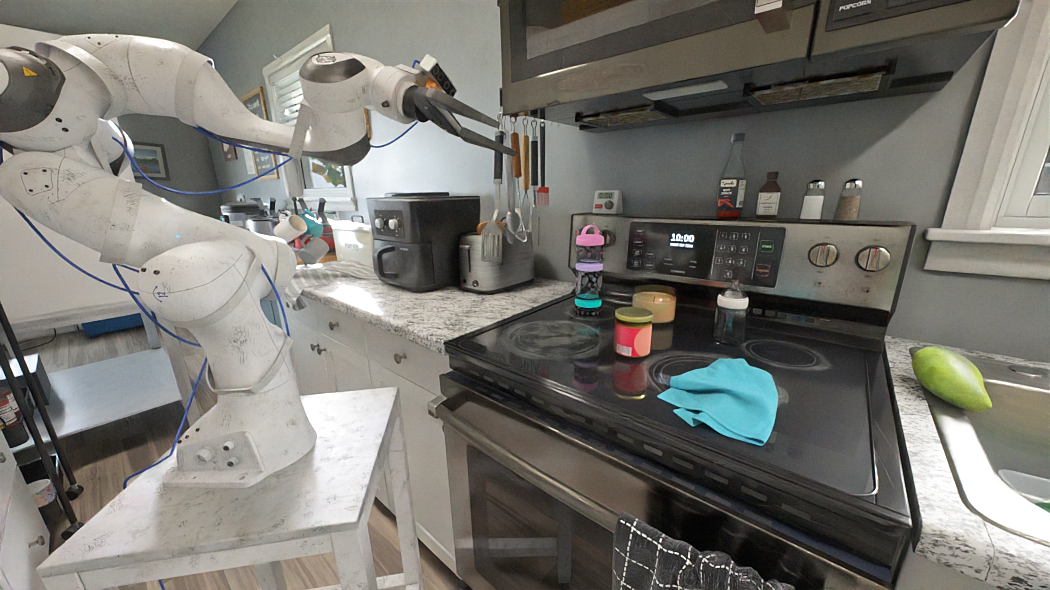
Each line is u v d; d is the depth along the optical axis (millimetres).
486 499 829
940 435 501
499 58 1357
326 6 2014
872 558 417
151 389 2017
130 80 548
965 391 544
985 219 703
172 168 3945
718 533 488
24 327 1493
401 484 930
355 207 2282
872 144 788
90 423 1722
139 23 3097
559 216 1339
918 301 795
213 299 499
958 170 713
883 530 383
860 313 767
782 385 636
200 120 614
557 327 922
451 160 1642
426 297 1208
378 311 1073
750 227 848
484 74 1418
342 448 684
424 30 1574
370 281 1439
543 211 1380
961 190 715
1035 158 708
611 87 691
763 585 417
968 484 417
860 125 793
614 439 599
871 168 797
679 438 512
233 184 3865
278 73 2581
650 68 640
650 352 772
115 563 488
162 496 581
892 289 714
